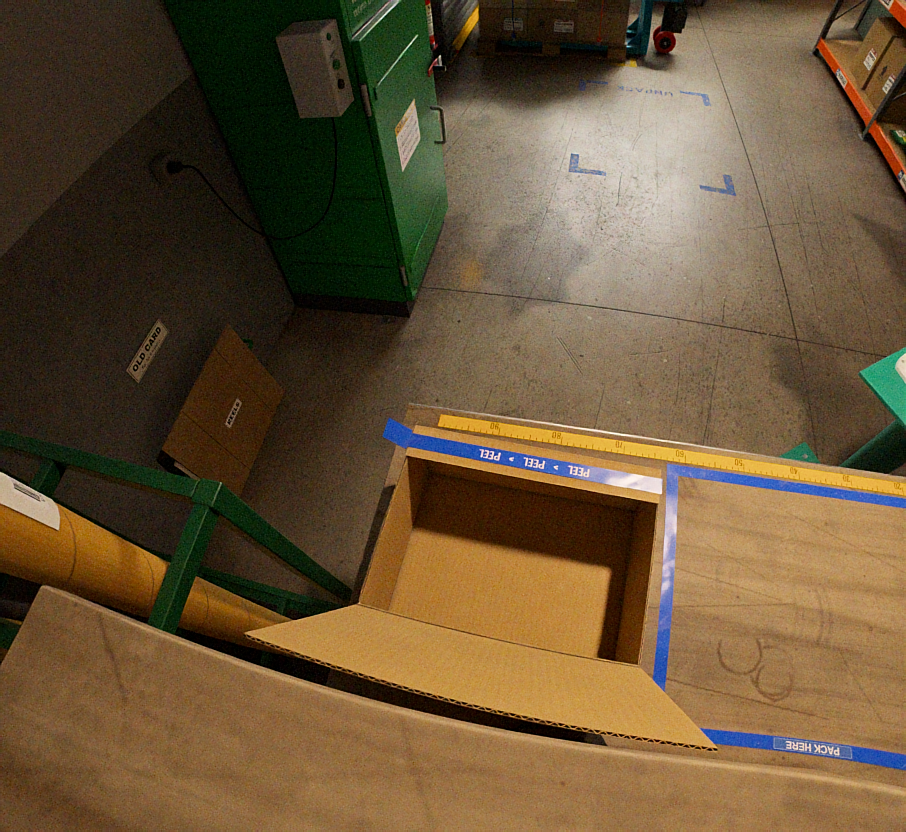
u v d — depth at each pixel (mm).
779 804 137
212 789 152
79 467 535
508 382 1945
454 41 3665
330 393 1983
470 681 341
